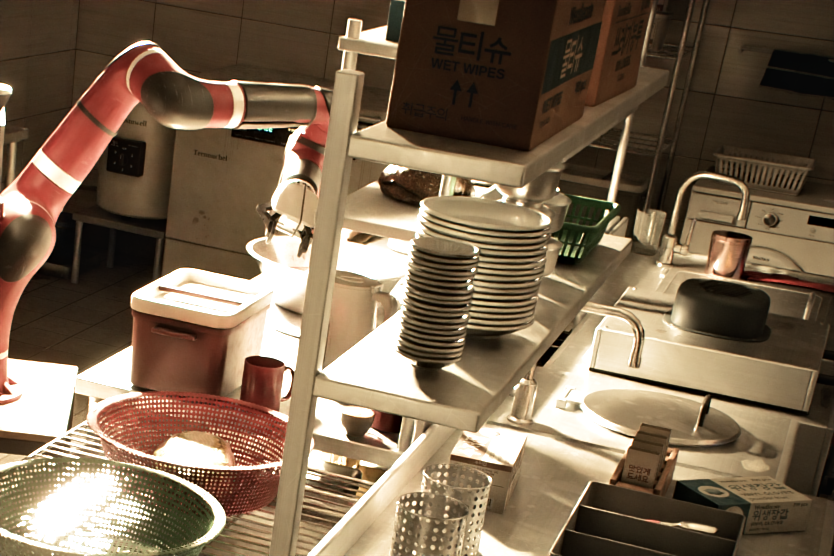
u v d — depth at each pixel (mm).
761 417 3859
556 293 2875
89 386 3519
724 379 3987
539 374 3966
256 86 3571
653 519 3123
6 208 3505
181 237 7204
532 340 2578
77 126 3593
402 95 2235
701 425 3656
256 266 7131
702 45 7037
